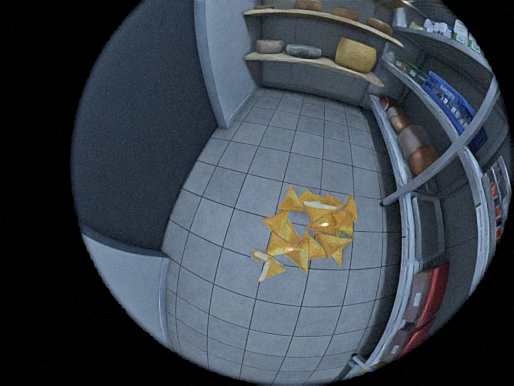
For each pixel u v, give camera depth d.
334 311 0.348
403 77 0.522
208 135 0.779
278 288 0.417
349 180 0.746
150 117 0.315
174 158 0.516
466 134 0.165
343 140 0.924
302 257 0.466
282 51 0.869
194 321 0.204
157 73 0.262
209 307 0.296
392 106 0.845
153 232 0.361
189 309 0.246
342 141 0.917
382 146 0.950
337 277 0.455
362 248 0.534
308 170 0.758
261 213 0.603
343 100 1.247
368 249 0.530
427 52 0.445
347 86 1.115
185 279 0.348
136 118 0.245
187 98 0.499
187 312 0.228
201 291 0.338
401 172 0.567
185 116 0.528
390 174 0.802
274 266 0.420
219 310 0.299
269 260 0.406
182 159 0.579
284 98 1.160
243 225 0.561
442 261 0.267
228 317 0.286
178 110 0.467
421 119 0.752
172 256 0.395
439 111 0.297
